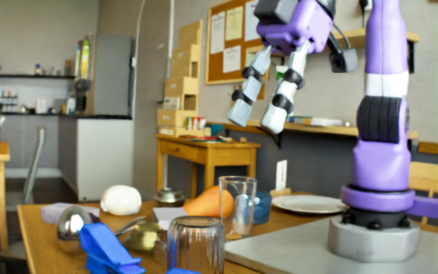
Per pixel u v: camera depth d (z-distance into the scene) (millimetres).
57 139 5719
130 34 4785
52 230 750
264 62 438
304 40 401
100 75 4471
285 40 409
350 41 1683
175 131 2761
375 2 636
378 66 629
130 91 4696
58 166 5713
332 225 664
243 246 679
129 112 4718
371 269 571
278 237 737
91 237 569
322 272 565
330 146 1990
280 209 1039
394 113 609
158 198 969
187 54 3215
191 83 3180
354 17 1829
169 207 963
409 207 617
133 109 4558
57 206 820
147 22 4234
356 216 644
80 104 4842
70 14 6185
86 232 563
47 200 4326
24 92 5968
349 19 1858
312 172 2102
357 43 1713
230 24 2775
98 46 4429
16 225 3276
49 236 711
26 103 5998
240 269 619
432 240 704
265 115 390
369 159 635
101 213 912
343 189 659
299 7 400
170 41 3680
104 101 4518
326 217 964
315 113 2083
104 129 4503
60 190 4917
